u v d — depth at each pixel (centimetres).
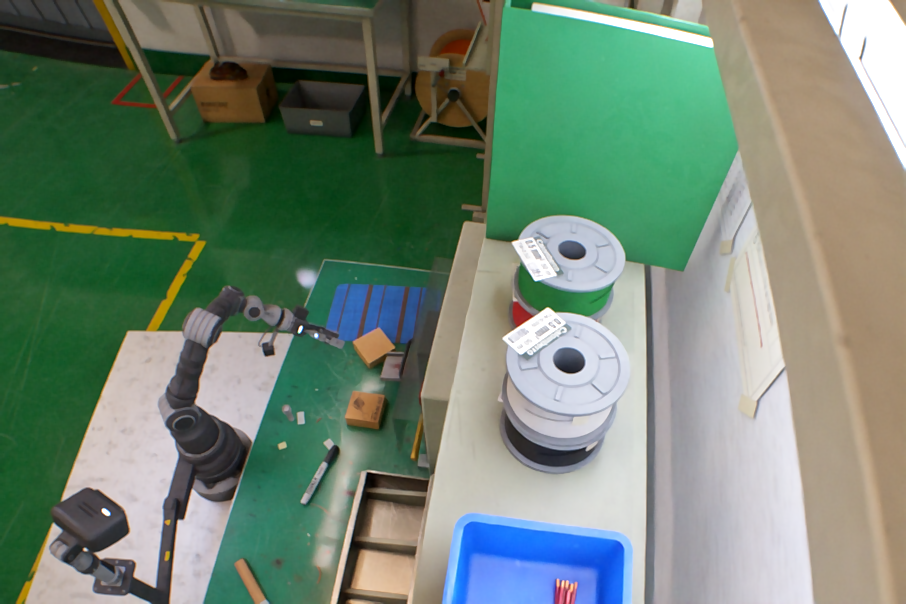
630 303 73.5
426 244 251.8
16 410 190.8
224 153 269.4
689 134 58.4
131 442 120.5
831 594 14.3
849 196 19.1
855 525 13.7
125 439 120.6
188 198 251.3
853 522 13.8
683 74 52.1
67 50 300.7
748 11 26.6
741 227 65.2
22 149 256.2
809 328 17.3
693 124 57.2
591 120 58.3
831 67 24.7
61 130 266.3
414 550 104.3
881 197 19.5
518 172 65.6
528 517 58.5
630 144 60.5
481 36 215.3
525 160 63.9
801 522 44.7
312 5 203.9
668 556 78.9
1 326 206.5
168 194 251.4
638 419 65.5
